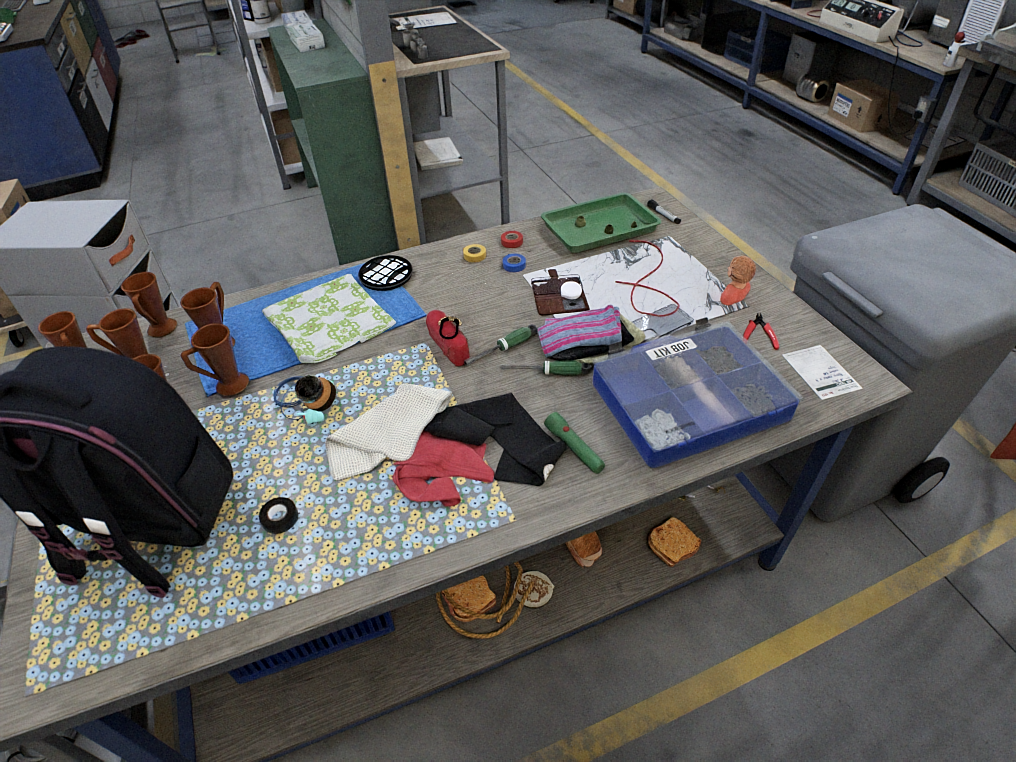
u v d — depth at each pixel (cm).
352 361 145.2
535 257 172.7
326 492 119.0
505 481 119.8
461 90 479.8
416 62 261.7
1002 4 289.5
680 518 180.9
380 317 154.0
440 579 106.0
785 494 209.8
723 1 515.1
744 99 436.9
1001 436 223.5
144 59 578.7
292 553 109.9
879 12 325.4
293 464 124.0
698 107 443.5
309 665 154.1
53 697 92.8
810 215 335.4
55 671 95.4
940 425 176.4
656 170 376.1
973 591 182.0
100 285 201.3
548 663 173.2
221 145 425.6
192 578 106.8
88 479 86.1
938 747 152.7
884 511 203.3
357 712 145.9
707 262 168.6
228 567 108.2
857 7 338.8
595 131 418.2
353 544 110.9
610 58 523.0
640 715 162.5
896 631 174.8
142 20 677.6
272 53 340.8
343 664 154.1
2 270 199.7
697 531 177.6
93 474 89.9
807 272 163.8
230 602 103.5
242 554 110.0
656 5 540.3
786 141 401.2
